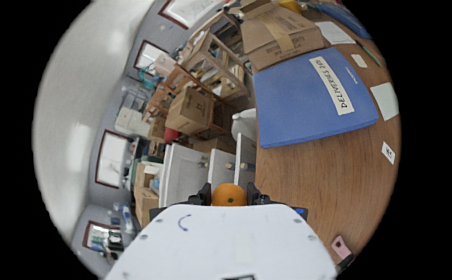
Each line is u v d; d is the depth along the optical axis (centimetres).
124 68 297.0
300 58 22.7
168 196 44.6
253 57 33.0
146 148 345.3
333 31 12.6
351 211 7.3
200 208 7.4
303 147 21.4
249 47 32.1
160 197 48.2
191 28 211.0
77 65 46.7
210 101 113.6
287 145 24.5
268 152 27.6
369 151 7.8
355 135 11.7
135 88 393.0
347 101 12.3
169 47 269.4
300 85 22.0
